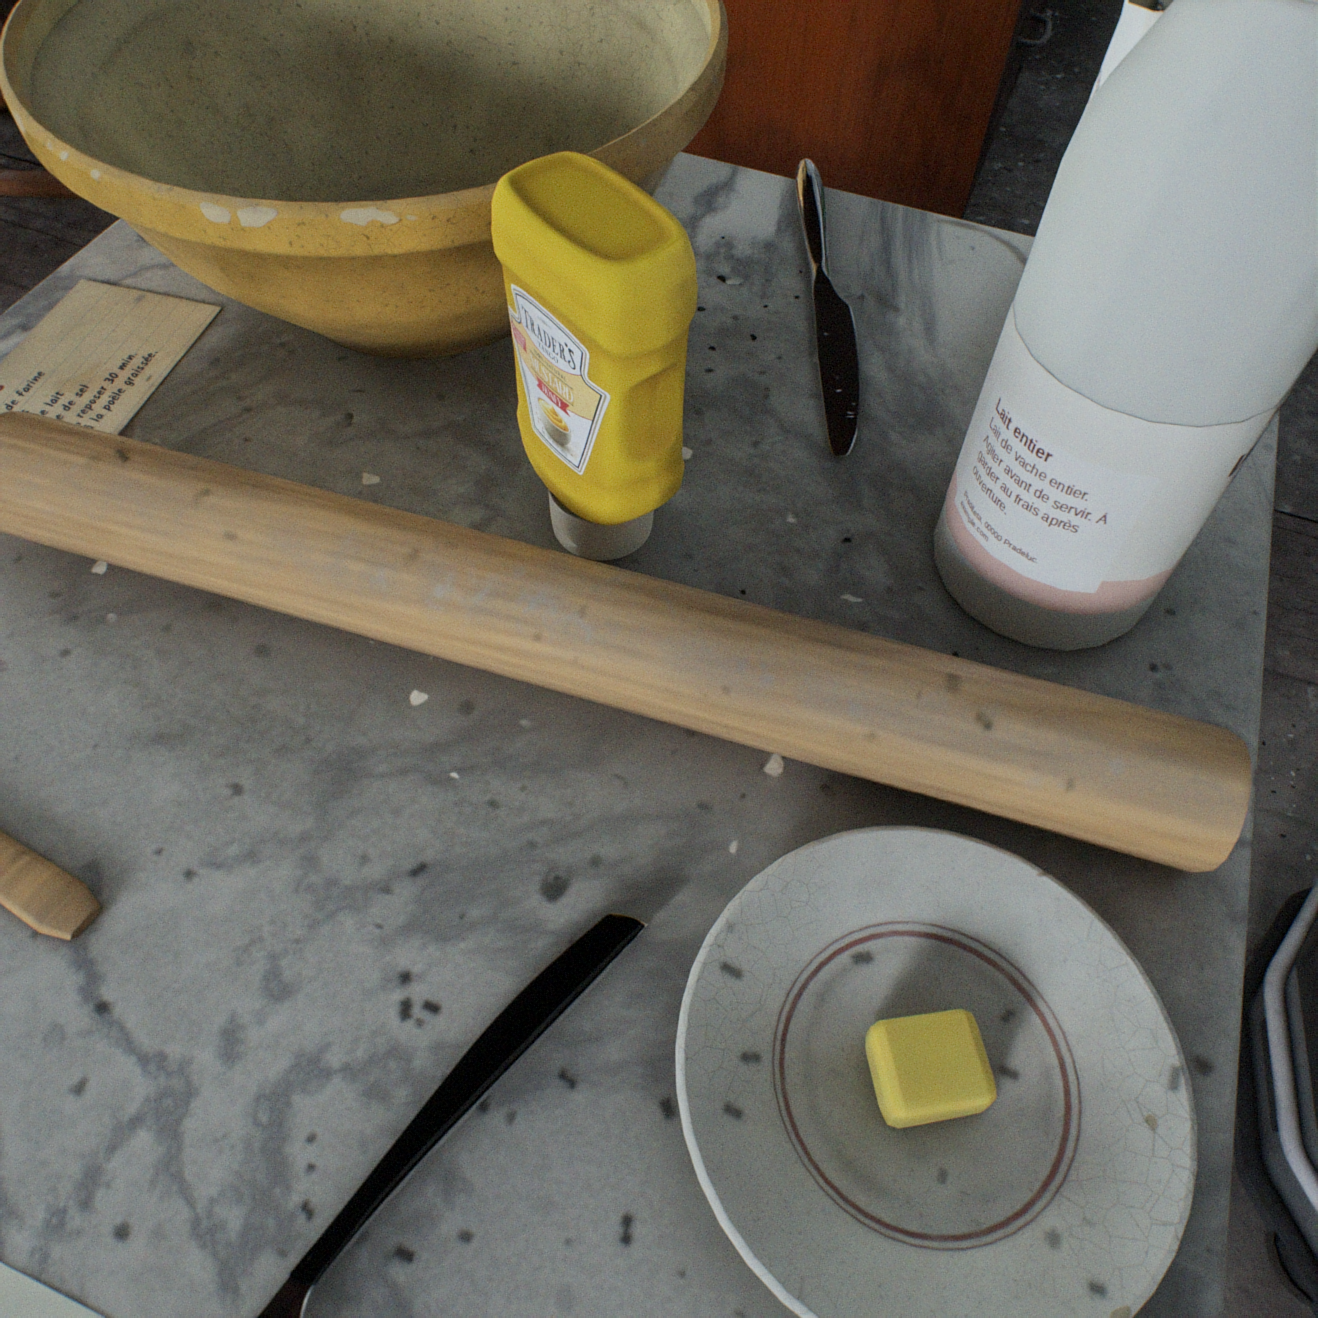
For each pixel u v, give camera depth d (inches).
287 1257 11.04
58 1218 11.18
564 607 13.93
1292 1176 36.20
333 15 20.95
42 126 14.51
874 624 16.17
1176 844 12.86
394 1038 12.37
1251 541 17.43
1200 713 15.40
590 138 20.70
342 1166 11.56
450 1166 11.59
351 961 12.88
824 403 18.83
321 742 14.66
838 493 17.78
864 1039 12.27
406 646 14.92
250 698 15.04
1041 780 12.96
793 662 13.48
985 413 14.26
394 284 15.30
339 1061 12.20
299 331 19.81
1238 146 10.01
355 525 14.58
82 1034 12.28
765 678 13.46
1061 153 84.82
